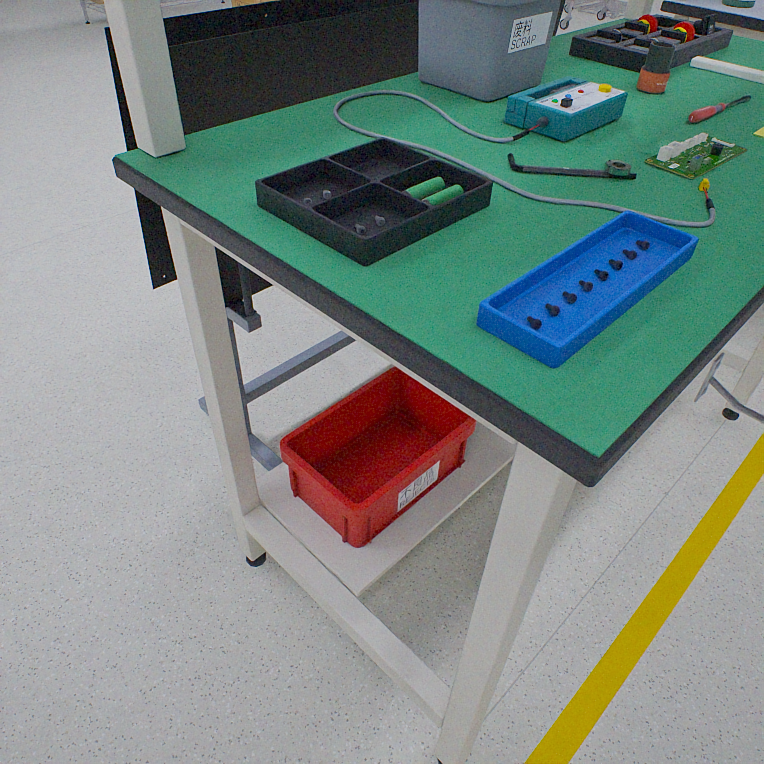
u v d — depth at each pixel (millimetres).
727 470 1399
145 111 617
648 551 1232
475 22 765
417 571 1184
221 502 1289
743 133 771
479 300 471
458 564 1198
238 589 1143
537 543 486
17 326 1712
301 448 1048
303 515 1043
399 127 741
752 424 1513
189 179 615
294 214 536
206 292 756
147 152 654
